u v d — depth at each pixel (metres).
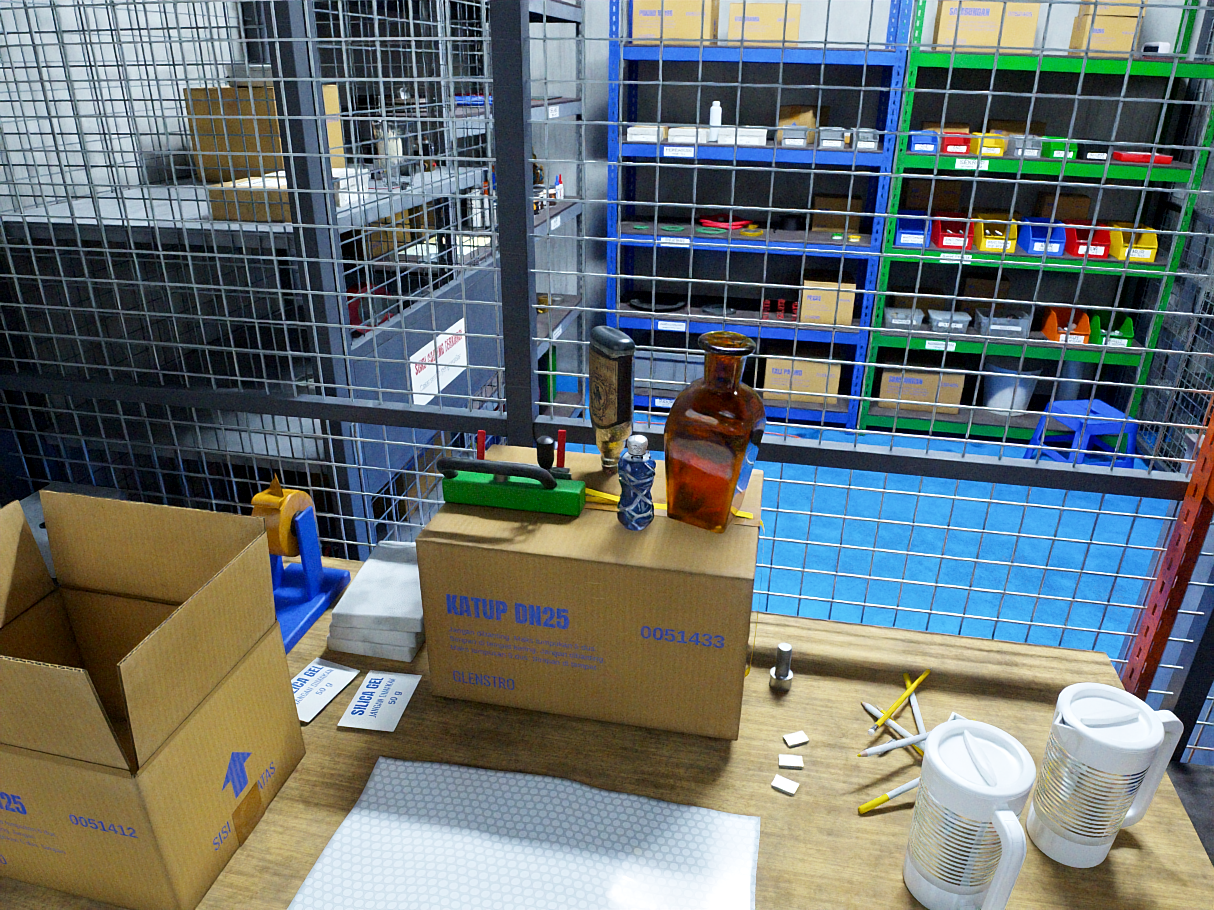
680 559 0.955
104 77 1.695
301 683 1.120
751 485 1.124
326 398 1.342
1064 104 3.757
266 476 2.347
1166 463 3.587
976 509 3.409
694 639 0.971
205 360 1.965
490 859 0.884
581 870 0.874
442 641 1.047
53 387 1.418
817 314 3.952
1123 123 3.740
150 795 0.744
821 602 2.800
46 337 1.479
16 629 0.926
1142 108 3.699
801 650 1.221
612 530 1.013
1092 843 0.862
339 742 1.040
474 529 1.010
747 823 0.933
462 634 1.035
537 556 0.965
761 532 3.218
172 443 1.525
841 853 0.901
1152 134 3.734
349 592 1.207
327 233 1.309
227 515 0.899
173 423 1.502
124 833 0.762
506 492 1.043
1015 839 0.721
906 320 3.876
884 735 1.065
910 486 3.590
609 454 1.132
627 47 3.556
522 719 1.084
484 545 0.976
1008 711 1.106
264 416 1.658
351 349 1.424
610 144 3.736
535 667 1.035
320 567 1.294
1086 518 3.350
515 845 0.902
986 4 3.307
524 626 1.011
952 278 4.173
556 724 1.077
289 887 0.851
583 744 1.045
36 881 0.833
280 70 1.132
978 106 3.831
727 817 0.940
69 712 0.692
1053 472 1.142
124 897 0.810
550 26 4.045
